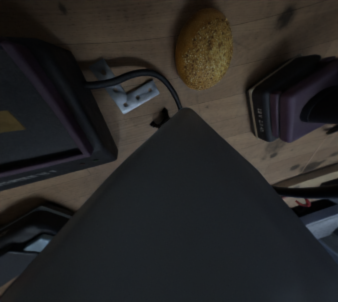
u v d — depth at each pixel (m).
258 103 0.205
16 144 0.117
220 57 0.147
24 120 0.109
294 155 0.365
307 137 0.336
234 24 0.168
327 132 0.325
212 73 0.155
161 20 0.146
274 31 0.186
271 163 0.358
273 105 0.190
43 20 0.127
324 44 0.218
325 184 0.490
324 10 0.193
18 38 0.093
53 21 0.128
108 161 0.176
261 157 0.332
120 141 0.202
